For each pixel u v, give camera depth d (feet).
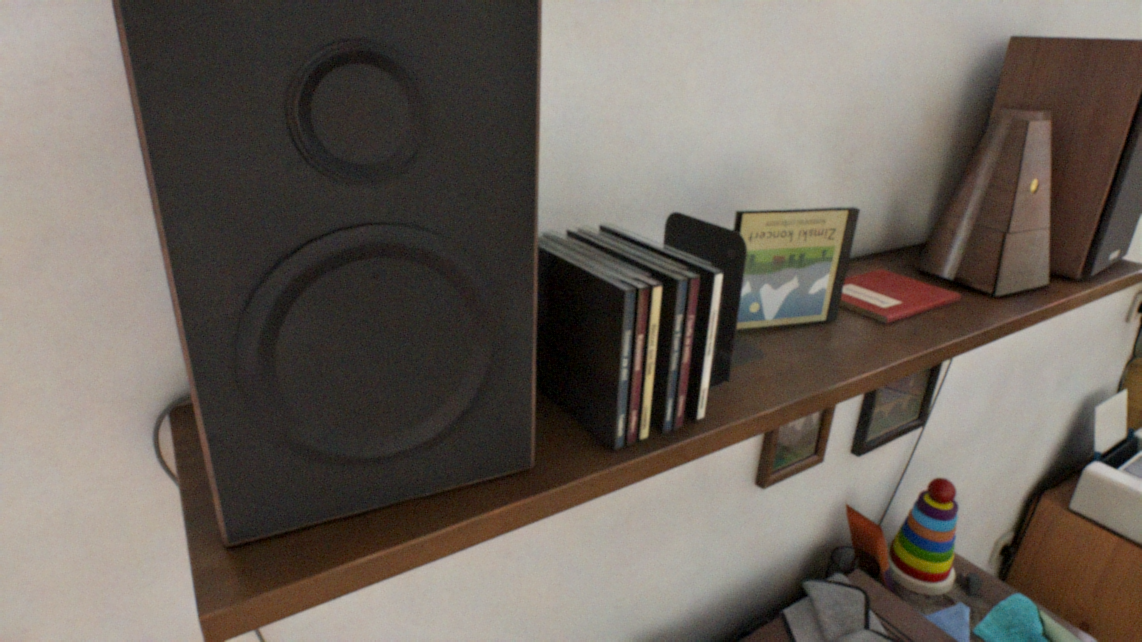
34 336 1.457
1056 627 3.665
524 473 1.456
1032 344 4.640
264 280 1.055
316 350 1.141
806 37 2.419
